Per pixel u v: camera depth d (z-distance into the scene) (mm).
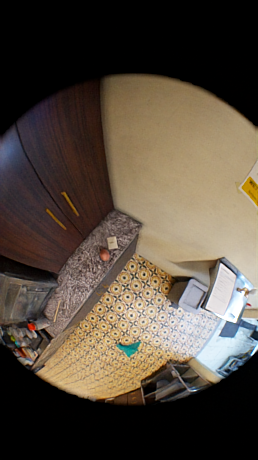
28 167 145
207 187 280
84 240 691
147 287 1335
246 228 249
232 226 305
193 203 378
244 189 169
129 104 128
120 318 1140
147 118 172
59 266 559
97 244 683
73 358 676
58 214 383
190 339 935
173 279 1381
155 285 1347
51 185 272
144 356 842
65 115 94
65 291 538
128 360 798
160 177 379
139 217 733
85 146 272
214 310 364
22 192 176
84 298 534
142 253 1364
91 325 1058
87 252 657
